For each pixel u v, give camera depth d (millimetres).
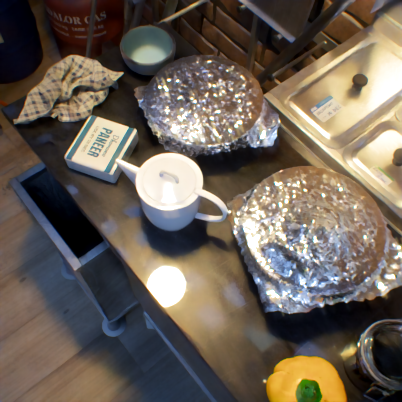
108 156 899
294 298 743
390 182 892
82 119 979
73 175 924
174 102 895
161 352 1615
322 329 798
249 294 823
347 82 1006
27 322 1651
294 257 729
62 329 1642
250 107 898
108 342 1626
